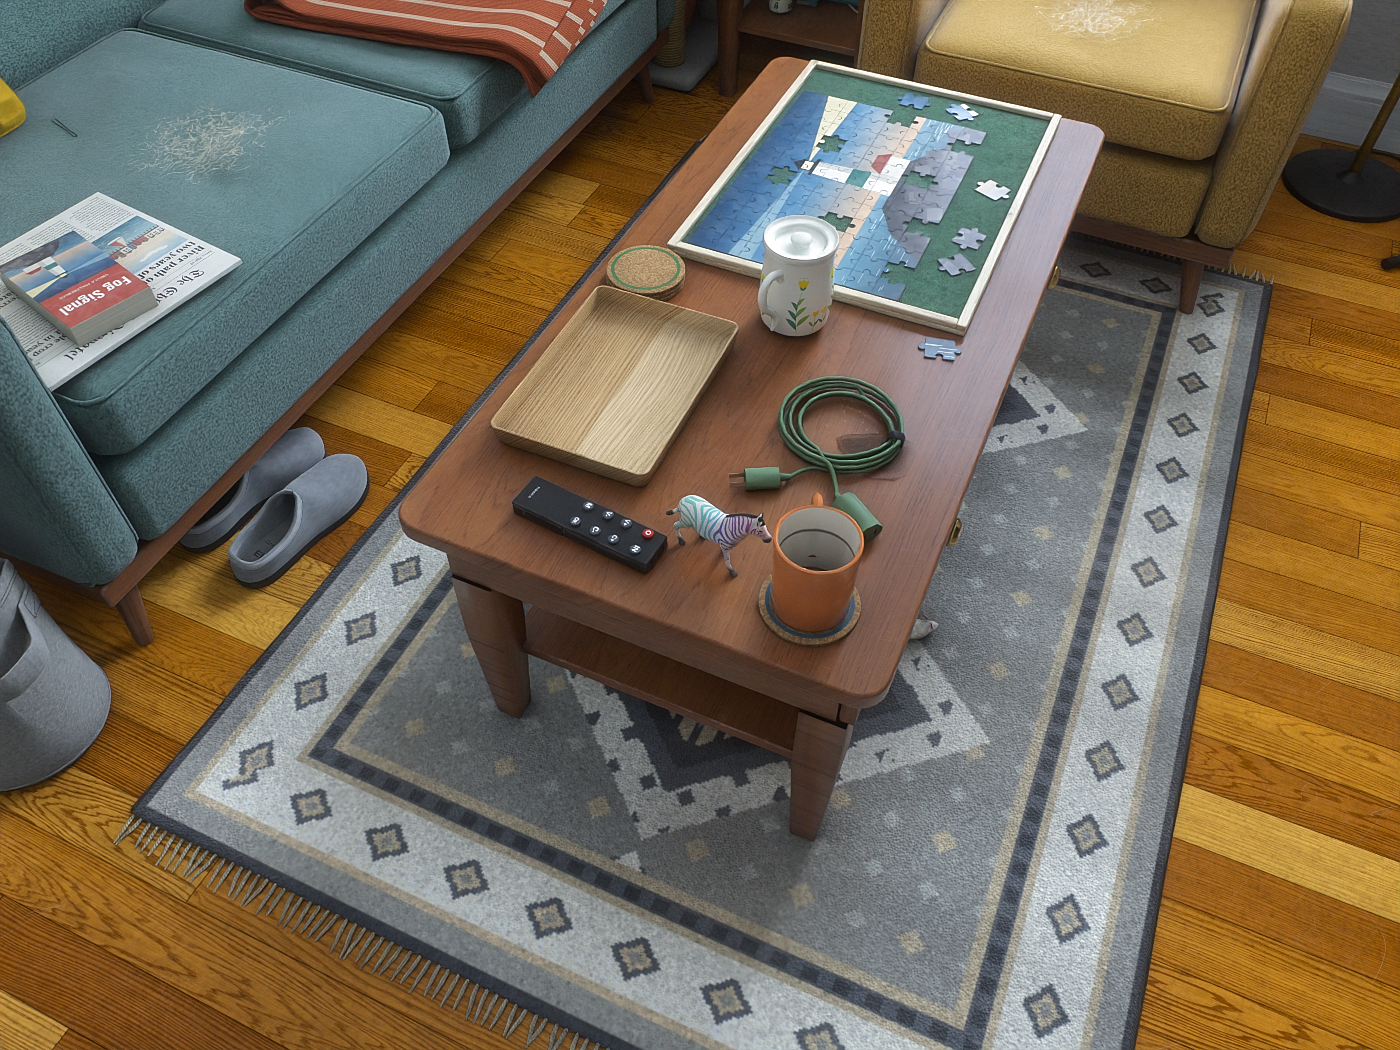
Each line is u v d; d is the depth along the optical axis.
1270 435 1.841
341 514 1.683
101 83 1.696
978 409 1.244
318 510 1.647
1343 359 1.967
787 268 1.238
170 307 1.343
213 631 1.565
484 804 1.391
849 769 1.427
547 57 1.788
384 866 1.337
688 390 1.254
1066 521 1.705
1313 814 1.401
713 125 2.457
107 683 1.491
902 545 1.115
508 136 1.902
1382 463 1.802
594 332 1.318
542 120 1.991
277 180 1.530
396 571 1.630
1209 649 1.562
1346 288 2.099
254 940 1.285
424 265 1.793
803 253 1.248
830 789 1.227
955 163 1.550
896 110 1.645
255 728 1.457
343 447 1.802
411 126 1.657
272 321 1.483
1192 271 1.975
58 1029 1.220
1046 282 1.397
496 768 1.423
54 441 1.226
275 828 1.368
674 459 1.189
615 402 1.240
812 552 1.061
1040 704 1.492
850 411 1.240
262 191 1.515
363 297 1.670
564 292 2.069
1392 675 1.537
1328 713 1.497
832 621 1.027
